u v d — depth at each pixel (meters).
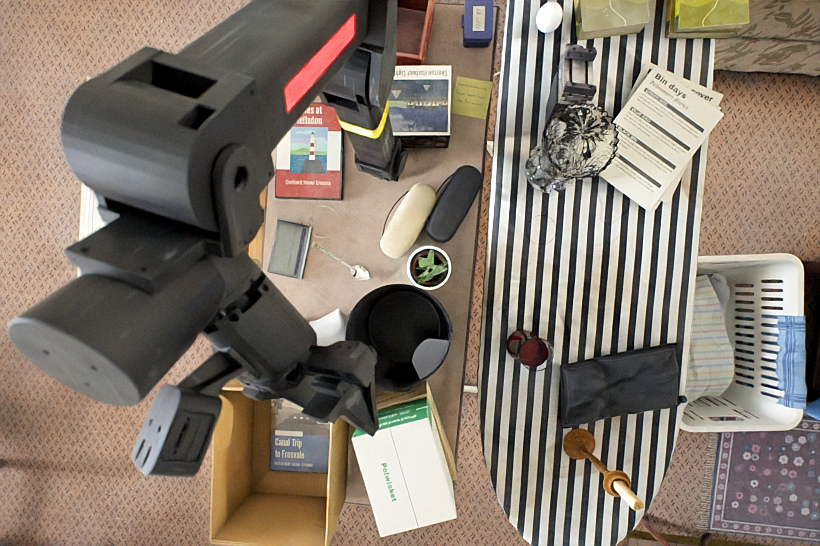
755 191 1.395
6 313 1.538
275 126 0.221
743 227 1.402
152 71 0.181
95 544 1.563
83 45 1.479
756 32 1.177
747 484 1.434
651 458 0.680
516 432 0.690
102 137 0.157
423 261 0.659
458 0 1.412
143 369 0.169
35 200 1.514
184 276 0.195
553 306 0.677
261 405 0.761
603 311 0.673
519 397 0.687
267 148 0.212
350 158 0.738
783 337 1.213
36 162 1.507
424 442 0.563
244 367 0.241
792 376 1.190
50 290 1.526
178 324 0.186
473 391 1.443
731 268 1.337
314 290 0.752
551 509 0.692
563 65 0.606
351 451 0.762
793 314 1.187
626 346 0.674
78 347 0.155
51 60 1.487
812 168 1.383
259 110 0.193
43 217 1.515
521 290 0.678
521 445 0.690
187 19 1.458
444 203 0.694
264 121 0.201
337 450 0.657
